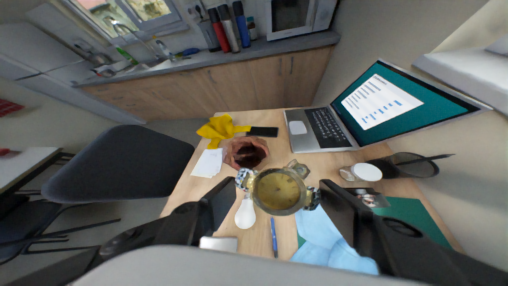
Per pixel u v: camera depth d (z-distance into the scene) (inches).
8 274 37.00
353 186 12.47
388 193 11.54
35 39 43.52
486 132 7.93
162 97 54.16
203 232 2.17
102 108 63.90
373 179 10.05
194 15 36.93
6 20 43.79
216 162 17.61
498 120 7.50
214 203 2.46
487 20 8.69
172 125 74.57
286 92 45.16
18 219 29.95
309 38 29.58
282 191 2.74
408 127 10.05
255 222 12.04
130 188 15.67
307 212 11.16
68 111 61.91
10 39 39.47
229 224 12.34
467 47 10.31
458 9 9.20
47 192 10.51
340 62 26.79
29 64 42.50
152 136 19.52
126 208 43.95
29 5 39.11
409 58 12.63
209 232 2.41
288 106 53.02
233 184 3.64
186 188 15.92
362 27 19.79
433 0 10.69
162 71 39.27
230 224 12.33
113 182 14.26
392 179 12.22
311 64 34.14
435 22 10.55
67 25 43.55
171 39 45.20
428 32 11.04
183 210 2.11
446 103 8.23
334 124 17.47
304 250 9.98
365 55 19.06
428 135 10.99
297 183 2.73
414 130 9.68
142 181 17.08
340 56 26.81
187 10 35.96
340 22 26.90
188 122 73.38
